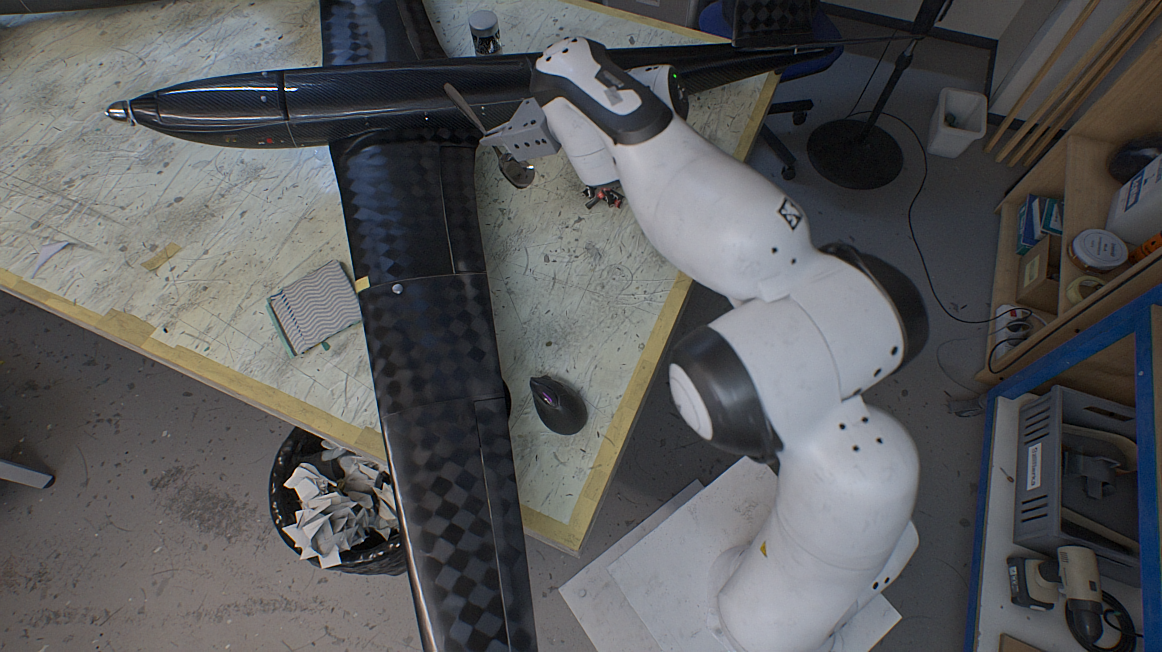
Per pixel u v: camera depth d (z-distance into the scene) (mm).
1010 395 1707
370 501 1203
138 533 1755
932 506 1768
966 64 2653
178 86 1071
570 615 1640
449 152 1159
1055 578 1377
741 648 631
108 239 1211
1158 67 1677
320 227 1221
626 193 585
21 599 1678
